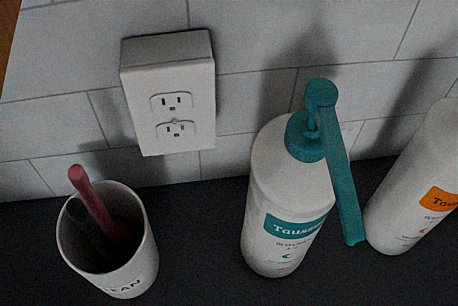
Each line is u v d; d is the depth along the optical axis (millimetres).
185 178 542
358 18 343
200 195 544
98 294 480
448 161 331
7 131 401
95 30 314
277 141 321
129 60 313
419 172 370
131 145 459
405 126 511
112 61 346
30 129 405
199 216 531
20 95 360
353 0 325
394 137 531
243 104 425
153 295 482
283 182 313
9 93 355
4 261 492
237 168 539
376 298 483
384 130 512
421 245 515
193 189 548
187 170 524
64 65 340
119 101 392
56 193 528
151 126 368
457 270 498
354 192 235
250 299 483
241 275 496
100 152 461
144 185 542
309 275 497
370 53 384
